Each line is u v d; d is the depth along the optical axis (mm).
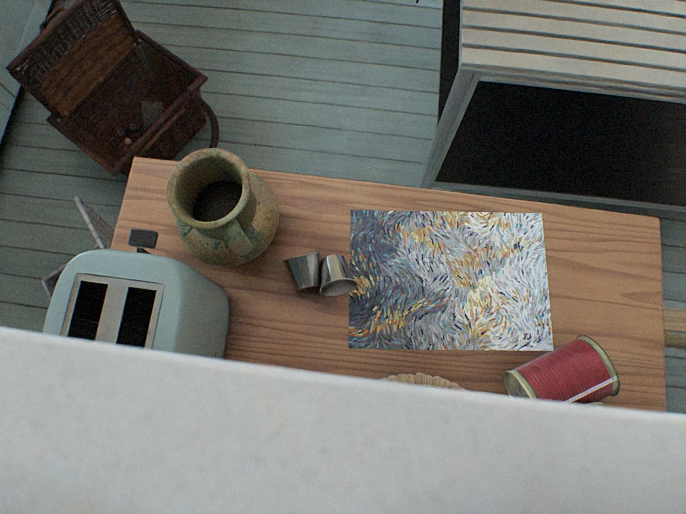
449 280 713
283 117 1623
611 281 711
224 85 1658
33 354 188
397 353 687
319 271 691
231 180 665
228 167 619
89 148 1346
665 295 1460
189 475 176
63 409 182
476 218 737
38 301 1471
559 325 695
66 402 183
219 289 660
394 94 1643
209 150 597
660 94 853
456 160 1328
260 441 179
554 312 700
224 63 1680
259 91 1650
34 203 1554
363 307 704
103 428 181
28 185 1570
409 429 180
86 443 179
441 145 1141
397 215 739
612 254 722
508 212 740
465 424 180
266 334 696
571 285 710
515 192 1340
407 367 682
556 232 731
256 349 690
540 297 706
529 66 818
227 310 683
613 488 174
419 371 681
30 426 181
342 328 697
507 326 695
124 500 174
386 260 722
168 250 729
